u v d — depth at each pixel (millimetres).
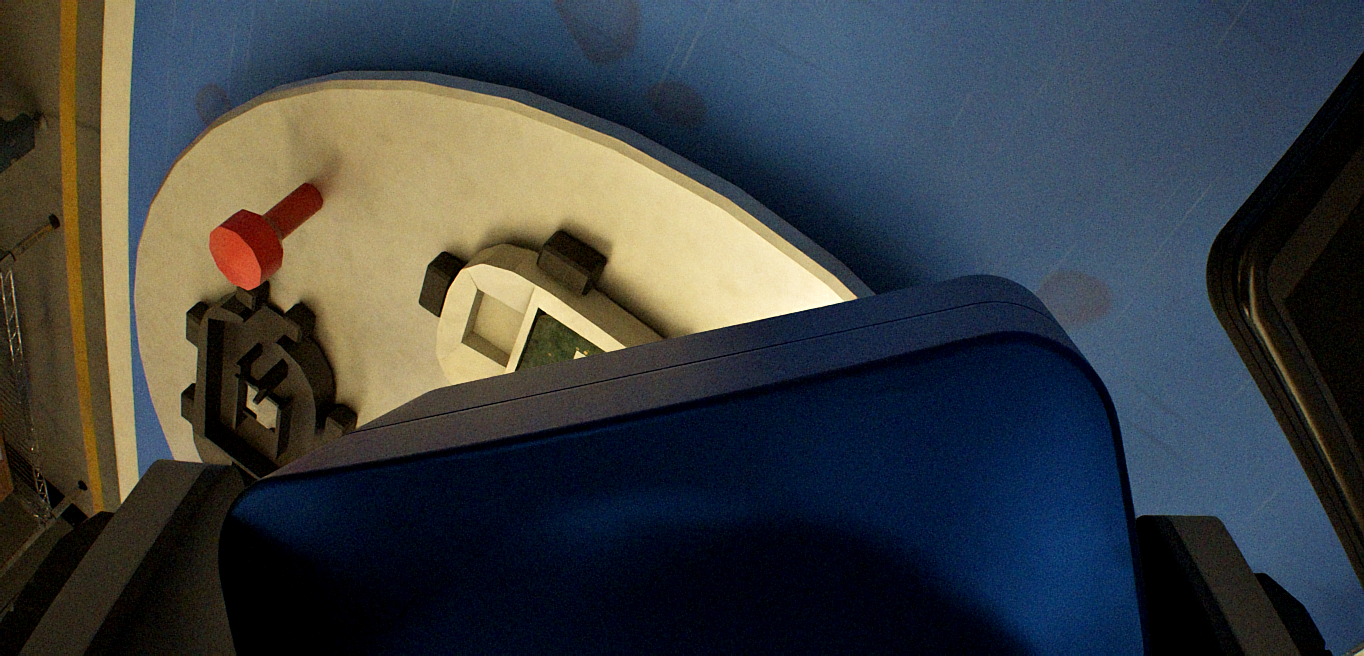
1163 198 269
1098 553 73
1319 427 152
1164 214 271
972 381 74
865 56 284
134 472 629
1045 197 284
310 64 370
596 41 317
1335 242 153
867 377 75
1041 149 277
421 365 382
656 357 103
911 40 276
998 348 74
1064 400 74
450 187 328
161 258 420
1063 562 73
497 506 79
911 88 284
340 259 369
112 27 409
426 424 95
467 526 80
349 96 325
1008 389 74
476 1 326
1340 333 154
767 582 76
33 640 70
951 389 74
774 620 76
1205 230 268
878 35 279
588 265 313
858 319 96
